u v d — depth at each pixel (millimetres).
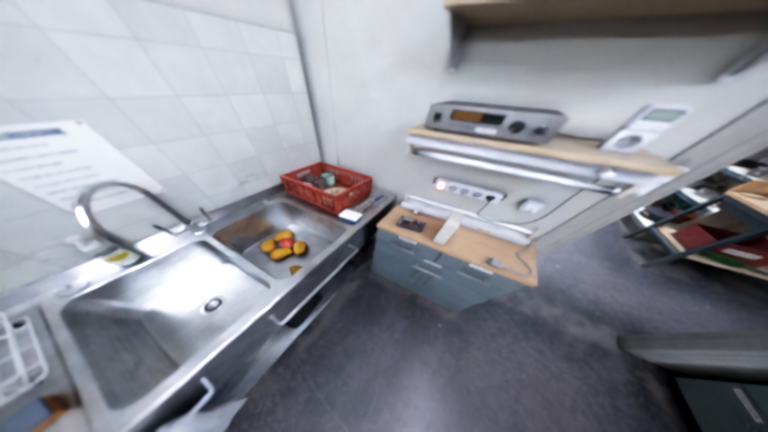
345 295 1366
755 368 820
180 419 407
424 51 604
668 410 944
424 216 971
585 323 1277
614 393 988
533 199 769
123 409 374
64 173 477
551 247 881
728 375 913
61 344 455
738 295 1512
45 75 397
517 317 1290
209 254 827
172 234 705
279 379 975
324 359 1052
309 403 909
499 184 794
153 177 618
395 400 930
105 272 617
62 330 478
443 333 1188
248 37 629
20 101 391
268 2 637
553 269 1646
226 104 675
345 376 996
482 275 793
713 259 1456
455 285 969
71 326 495
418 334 1177
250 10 612
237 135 757
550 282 1534
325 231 1012
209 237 766
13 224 457
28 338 466
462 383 994
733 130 431
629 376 1050
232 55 620
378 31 625
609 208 657
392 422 870
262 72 714
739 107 411
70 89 427
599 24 422
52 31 381
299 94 881
